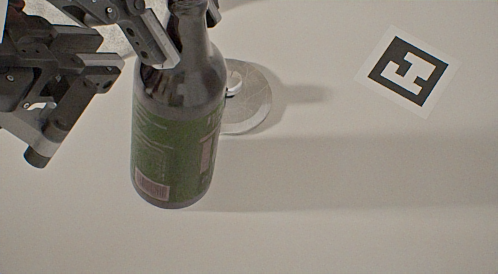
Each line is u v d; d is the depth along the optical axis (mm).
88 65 565
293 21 866
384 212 787
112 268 744
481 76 857
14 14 537
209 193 781
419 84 847
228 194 782
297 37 858
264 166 796
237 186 786
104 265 745
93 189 773
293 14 870
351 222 780
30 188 769
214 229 767
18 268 738
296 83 836
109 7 585
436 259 772
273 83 834
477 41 874
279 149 805
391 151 814
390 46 863
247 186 787
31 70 520
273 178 792
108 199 771
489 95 848
